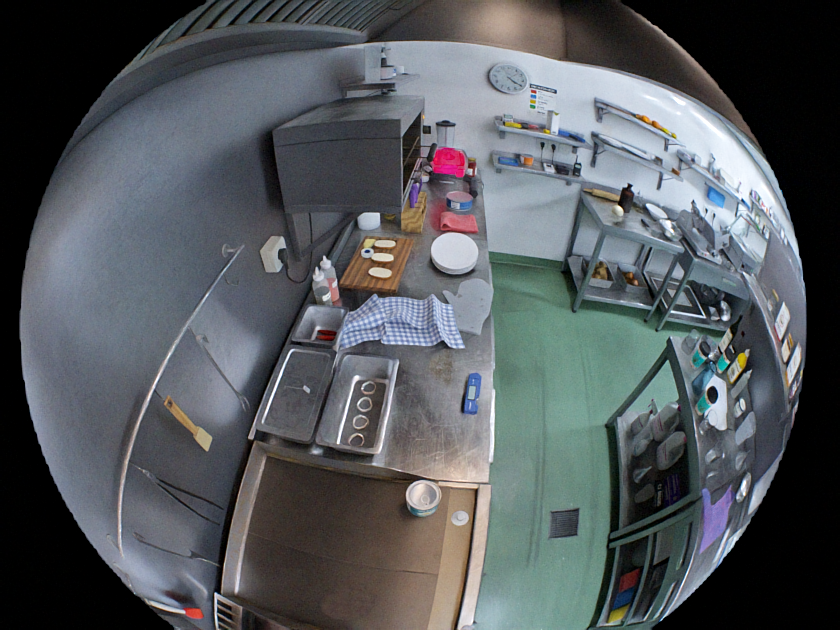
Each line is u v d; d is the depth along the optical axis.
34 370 0.116
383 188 0.907
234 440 0.846
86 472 0.228
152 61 0.112
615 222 1.997
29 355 0.099
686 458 1.383
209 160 0.586
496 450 1.843
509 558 1.365
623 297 2.463
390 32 0.892
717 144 1.341
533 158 2.245
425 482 0.779
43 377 0.152
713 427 0.889
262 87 0.667
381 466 0.914
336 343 1.096
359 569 0.685
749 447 0.677
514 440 1.882
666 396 1.997
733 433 0.824
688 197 2.021
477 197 2.037
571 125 1.954
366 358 1.063
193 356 0.664
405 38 0.890
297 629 0.482
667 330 2.472
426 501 0.743
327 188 0.921
